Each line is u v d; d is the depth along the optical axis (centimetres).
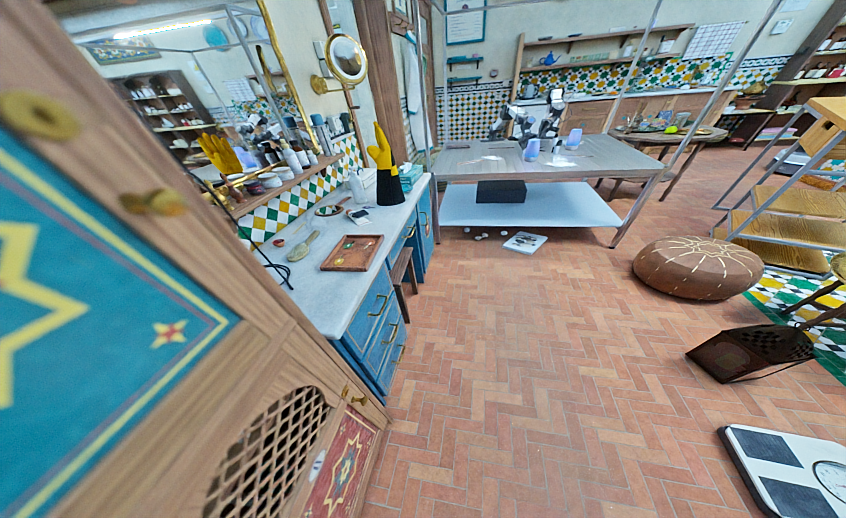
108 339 21.4
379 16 195.1
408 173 139.7
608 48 335.3
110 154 20.1
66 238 18.7
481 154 203.6
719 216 222.1
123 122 20.7
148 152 22.4
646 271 154.3
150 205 19.9
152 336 24.3
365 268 78.9
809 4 283.2
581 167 159.4
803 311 137.7
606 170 152.5
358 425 74.8
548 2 313.7
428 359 132.6
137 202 21.1
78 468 20.3
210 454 30.3
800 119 349.9
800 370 113.3
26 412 17.6
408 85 250.6
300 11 111.2
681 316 141.5
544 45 343.3
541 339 137.0
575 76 361.4
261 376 36.9
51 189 17.9
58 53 17.3
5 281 16.4
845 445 91.4
